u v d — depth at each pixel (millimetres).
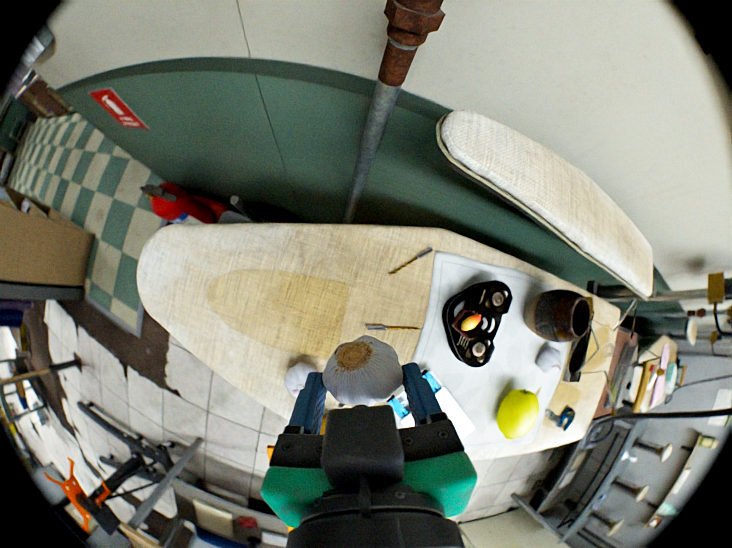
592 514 496
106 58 164
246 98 347
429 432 84
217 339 299
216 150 589
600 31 76
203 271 307
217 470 988
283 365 311
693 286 287
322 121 388
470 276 364
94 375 881
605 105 150
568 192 212
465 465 62
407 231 358
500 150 199
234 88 320
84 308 930
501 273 374
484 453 339
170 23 152
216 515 586
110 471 709
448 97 262
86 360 878
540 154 210
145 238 1089
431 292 352
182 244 304
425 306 349
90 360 890
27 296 374
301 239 333
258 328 310
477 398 347
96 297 968
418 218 729
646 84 83
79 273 888
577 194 216
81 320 913
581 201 216
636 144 160
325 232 339
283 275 323
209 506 594
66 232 715
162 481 525
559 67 146
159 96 332
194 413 1028
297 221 1241
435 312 350
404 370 148
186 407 1023
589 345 402
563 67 143
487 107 253
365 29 190
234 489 982
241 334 306
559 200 207
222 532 564
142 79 264
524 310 373
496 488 1241
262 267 321
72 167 959
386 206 712
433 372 320
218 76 288
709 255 157
